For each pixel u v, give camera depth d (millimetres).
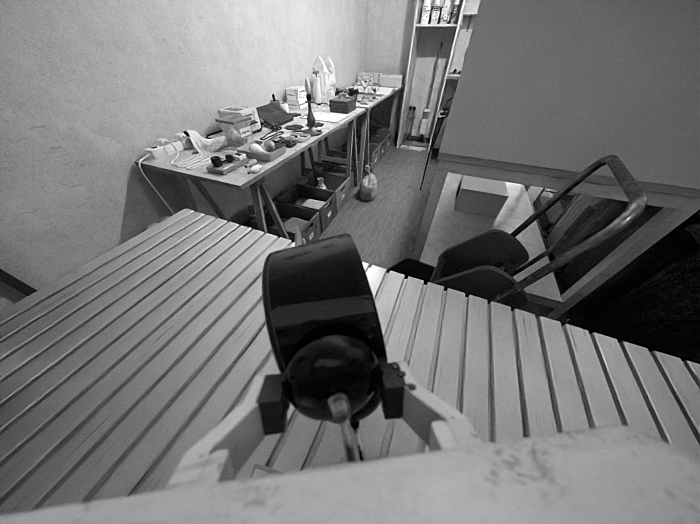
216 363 371
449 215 1742
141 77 1064
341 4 2369
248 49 1529
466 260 931
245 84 1577
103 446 295
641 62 590
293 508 51
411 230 1987
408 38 2946
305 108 1985
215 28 1304
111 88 983
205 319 427
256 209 1180
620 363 381
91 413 322
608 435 65
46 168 879
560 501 51
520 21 616
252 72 1604
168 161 1113
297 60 1987
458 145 863
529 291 1224
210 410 324
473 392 346
